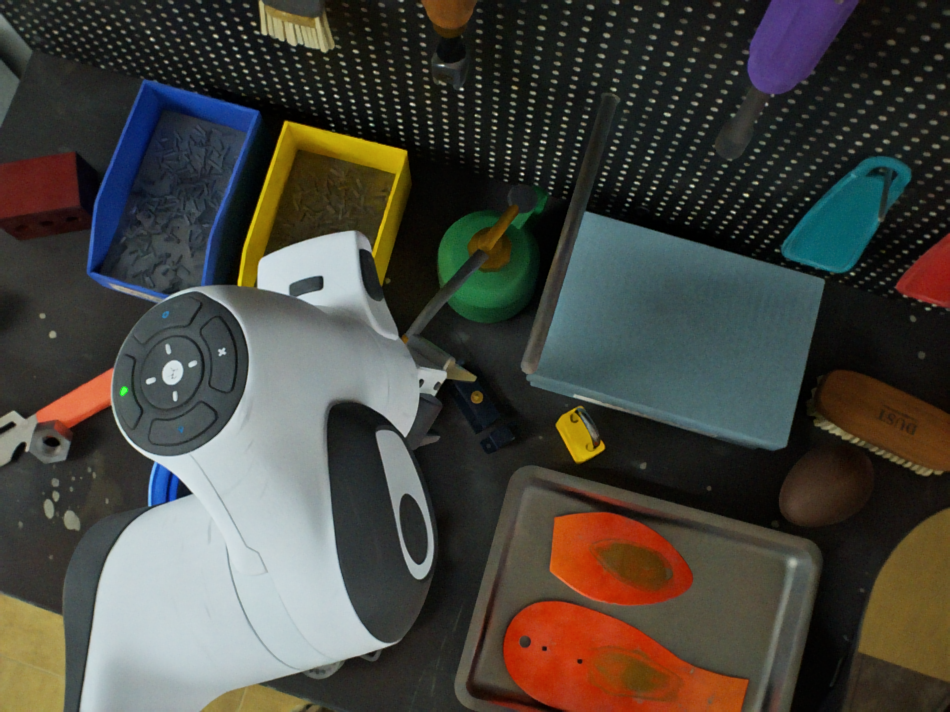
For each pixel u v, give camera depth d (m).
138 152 0.848
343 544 0.436
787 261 0.845
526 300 0.837
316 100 0.825
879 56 0.522
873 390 0.803
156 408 0.426
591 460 0.837
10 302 0.868
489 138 0.793
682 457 0.836
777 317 0.778
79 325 0.863
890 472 0.831
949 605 0.714
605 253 0.789
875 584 0.718
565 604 0.806
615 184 0.804
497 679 0.805
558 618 0.804
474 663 0.798
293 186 0.854
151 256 0.845
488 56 0.662
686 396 0.769
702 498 0.830
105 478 0.841
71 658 0.461
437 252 0.822
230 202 0.814
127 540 0.479
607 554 0.812
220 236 0.815
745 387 0.769
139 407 0.428
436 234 0.871
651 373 0.772
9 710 1.631
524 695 0.802
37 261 0.874
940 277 0.733
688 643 0.807
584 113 0.700
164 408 0.424
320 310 0.499
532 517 0.826
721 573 0.816
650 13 0.554
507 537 0.806
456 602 0.819
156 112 0.858
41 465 0.844
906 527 0.823
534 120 0.736
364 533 0.440
